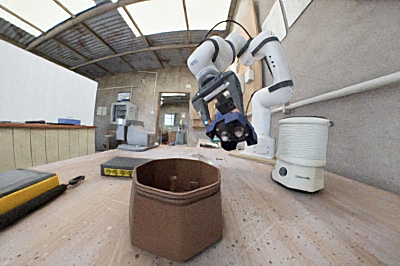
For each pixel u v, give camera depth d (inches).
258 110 15.22
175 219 2.05
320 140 4.86
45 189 2.76
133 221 2.19
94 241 2.06
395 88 3.19
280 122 7.08
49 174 3.16
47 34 37.52
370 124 5.03
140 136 16.21
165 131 189.75
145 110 114.55
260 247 2.45
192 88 112.03
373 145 4.75
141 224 2.14
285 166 6.33
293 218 3.44
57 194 3.09
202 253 2.37
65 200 3.12
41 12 26.53
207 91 10.23
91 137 47.34
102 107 116.51
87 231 2.27
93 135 48.59
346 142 7.05
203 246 2.26
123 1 35.23
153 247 1.99
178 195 2.15
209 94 10.42
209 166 4.50
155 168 4.60
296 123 5.73
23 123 19.56
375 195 3.37
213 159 13.77
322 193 4.88
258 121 15.20
